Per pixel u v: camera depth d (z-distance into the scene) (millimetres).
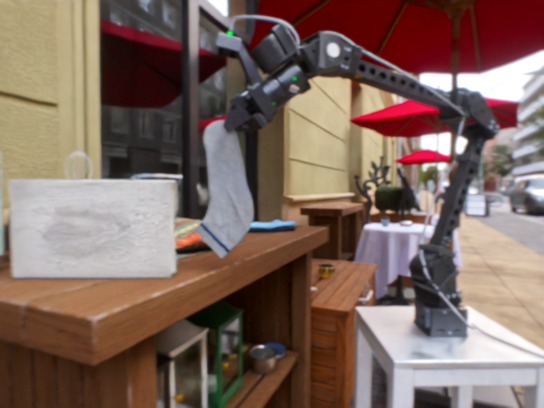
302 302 1314
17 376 644
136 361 522
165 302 521
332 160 4025
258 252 838
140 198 583
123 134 3468
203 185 3297
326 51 631
